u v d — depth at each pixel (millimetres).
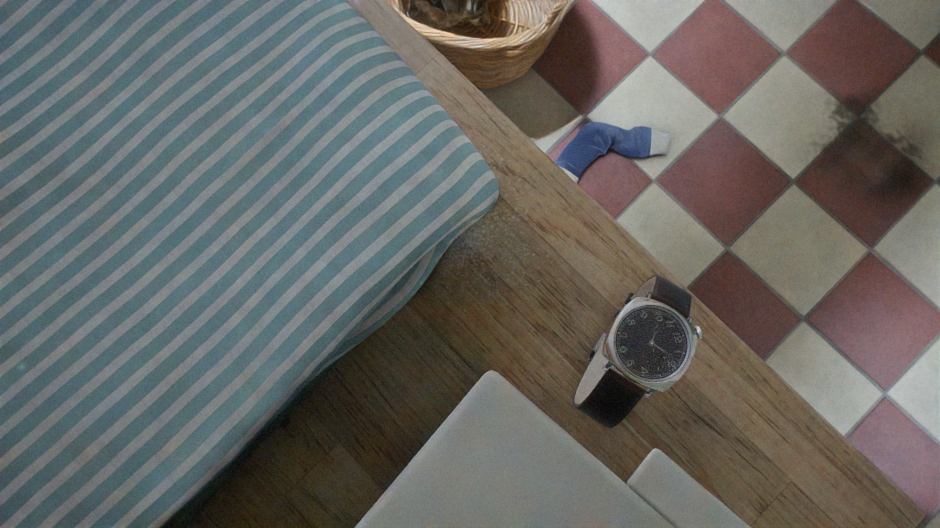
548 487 243
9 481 284
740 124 1322
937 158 1303
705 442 347
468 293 363
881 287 1260
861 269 1266
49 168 310
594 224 368
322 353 283
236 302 294
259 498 345
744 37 1355
